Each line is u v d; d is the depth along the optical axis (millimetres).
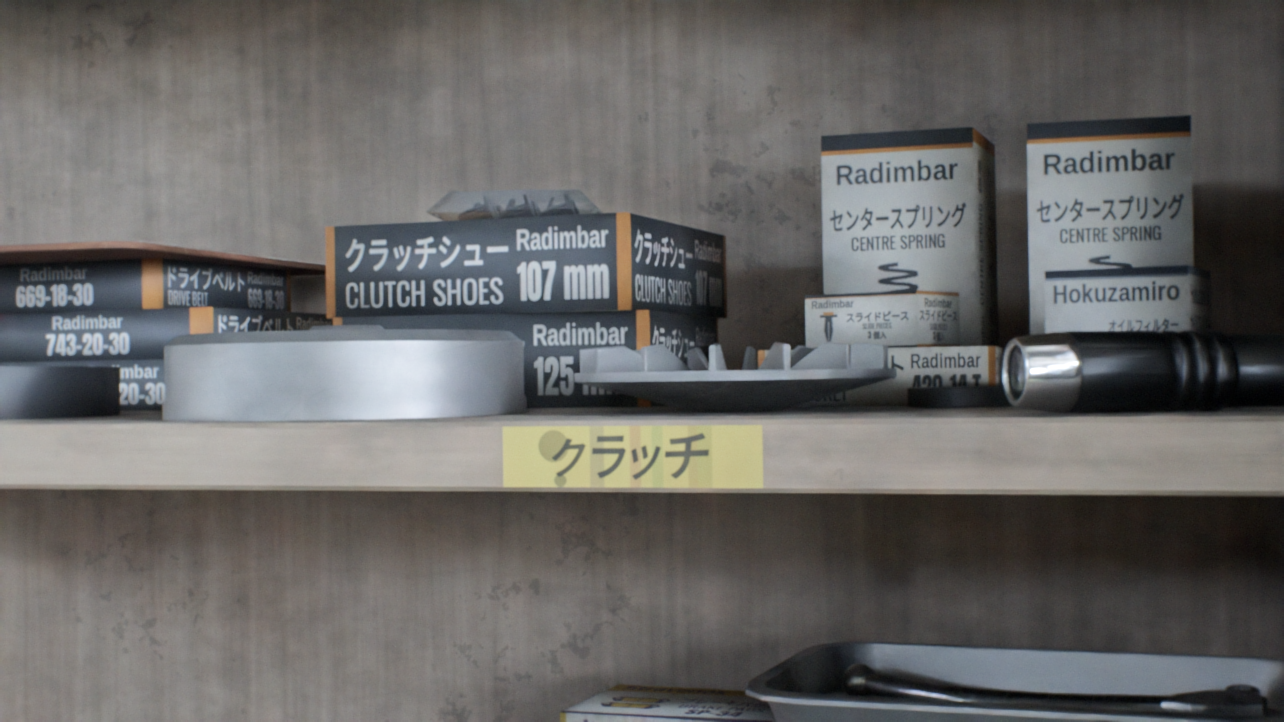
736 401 580
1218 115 843
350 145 983
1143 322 638
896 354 661
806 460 495
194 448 555
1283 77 835
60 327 839
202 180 1012
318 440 542
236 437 550
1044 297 720
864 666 795
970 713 689
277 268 915
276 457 546
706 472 504
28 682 1047
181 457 556
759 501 912
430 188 969
